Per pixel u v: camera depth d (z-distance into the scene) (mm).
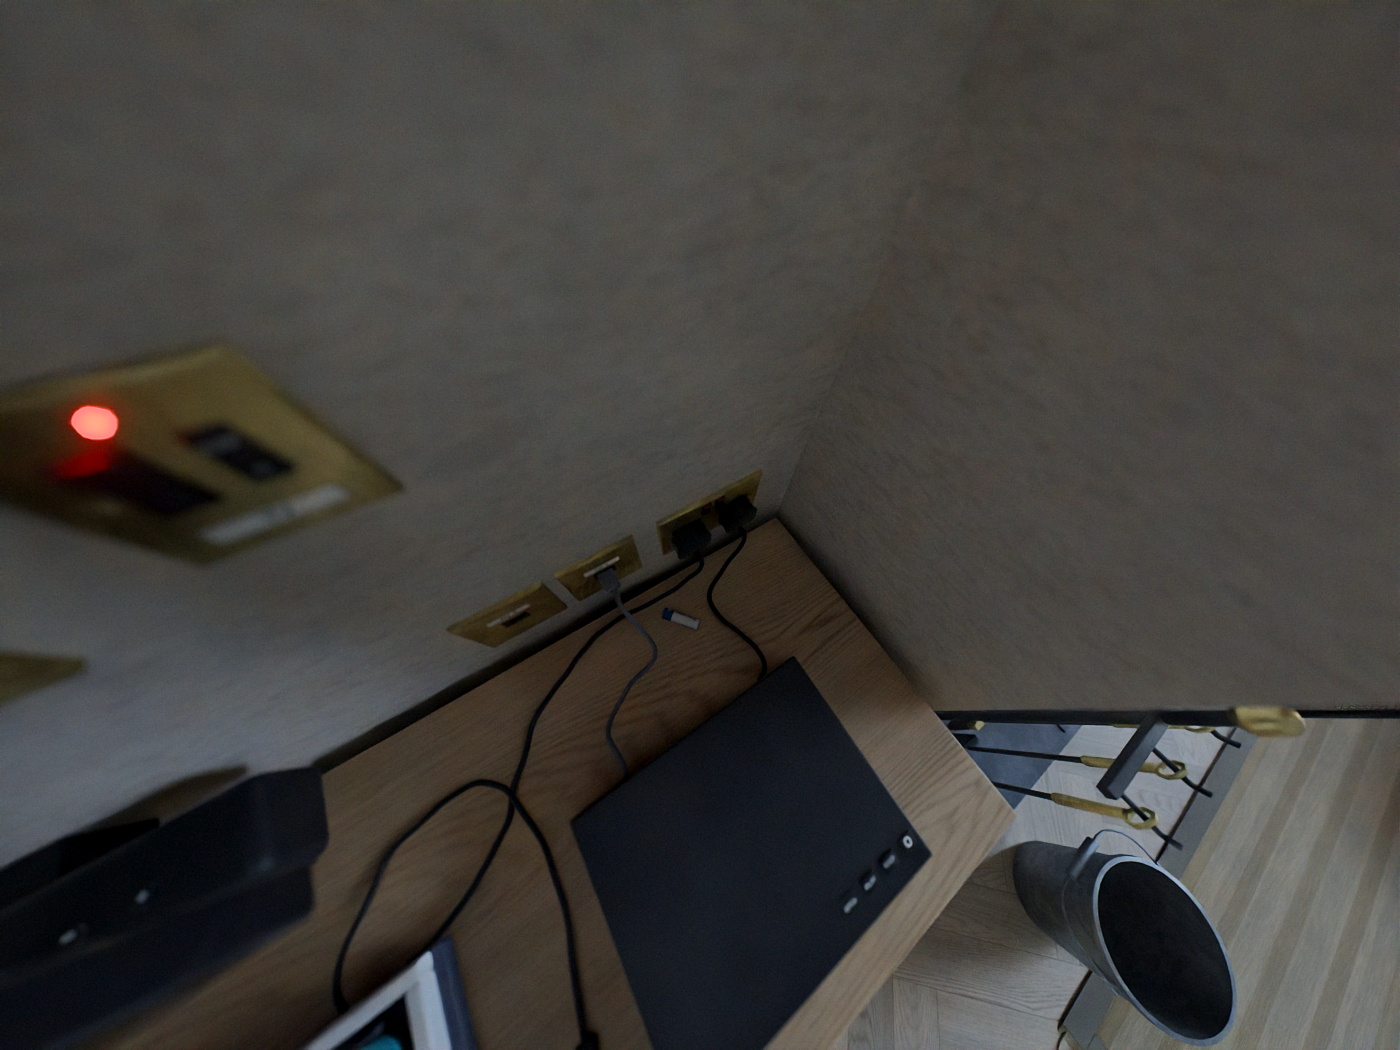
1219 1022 581
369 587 236
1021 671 335
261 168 99
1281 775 951
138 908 231
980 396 257
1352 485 151
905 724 421
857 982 318
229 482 144
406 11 93
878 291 285
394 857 336
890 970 323
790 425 391
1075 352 205
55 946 221
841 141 182
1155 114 151
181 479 135
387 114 103
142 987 130
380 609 257
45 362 103
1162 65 145
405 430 172
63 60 76
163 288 105
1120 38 149
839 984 317
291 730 311
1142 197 163
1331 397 146
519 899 329
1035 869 769
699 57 130
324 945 307
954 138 207
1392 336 131
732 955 289
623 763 358
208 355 116
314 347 132
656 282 185
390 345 144
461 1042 273
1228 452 175
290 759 347
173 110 86
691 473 353
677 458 319
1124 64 151
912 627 441
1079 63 160
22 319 96
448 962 296
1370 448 144
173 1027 281
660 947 289
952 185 217
